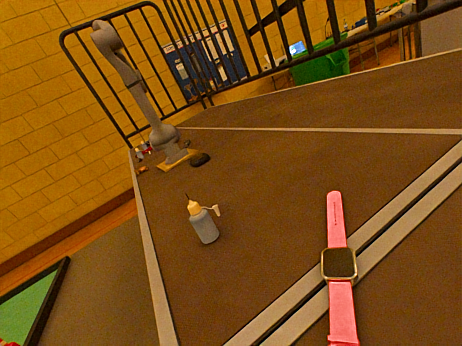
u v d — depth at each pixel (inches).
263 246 12.24
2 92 109.34
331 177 14.97
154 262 15.33
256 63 57.30
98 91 125.18
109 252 93.55
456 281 7.21
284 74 171.51
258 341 8.32
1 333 76.00
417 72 24.78
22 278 110.84
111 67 125.02
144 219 22.49
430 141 13.73
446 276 7.44
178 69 138.85
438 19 61.35
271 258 11.29
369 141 16.78
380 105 21.50
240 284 10.75
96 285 76.46
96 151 131.76
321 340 7.42
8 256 126.12
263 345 8.01
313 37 174.37
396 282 7.93
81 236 126.18
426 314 6.83
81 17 114.72
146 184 33.73
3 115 111.32
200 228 13.93
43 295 85.97
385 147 15.23
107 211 141.43
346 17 182.77
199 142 43.29
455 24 60.55
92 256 97.33
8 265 126.46
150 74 133.84
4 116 111.56
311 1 166.33
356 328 7.29
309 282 9.29
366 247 9.77
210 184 22.96
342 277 8.45
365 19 152.65
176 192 25.25
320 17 172.71
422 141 14.06
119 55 37.06
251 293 10.07
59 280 88.00
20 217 124.12
